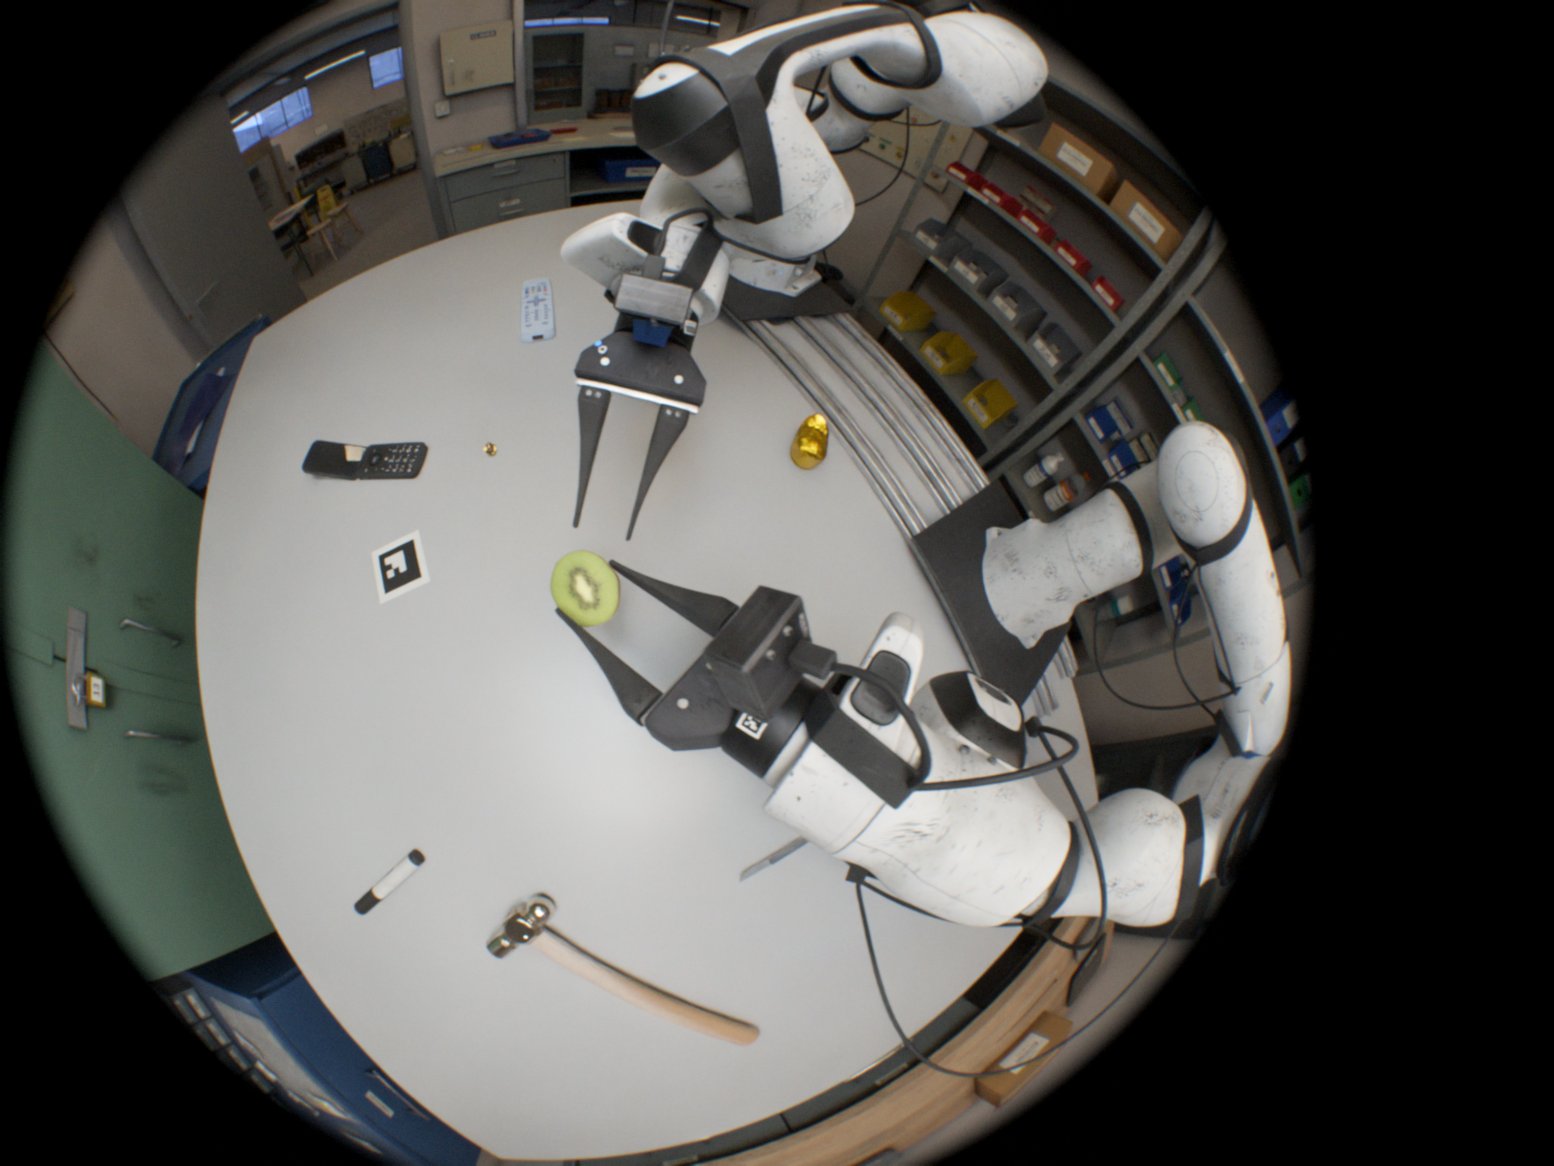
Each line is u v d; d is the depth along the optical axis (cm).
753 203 16.2
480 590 38.9
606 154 131.3
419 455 43.0
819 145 13.1
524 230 69.7
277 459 42.4
